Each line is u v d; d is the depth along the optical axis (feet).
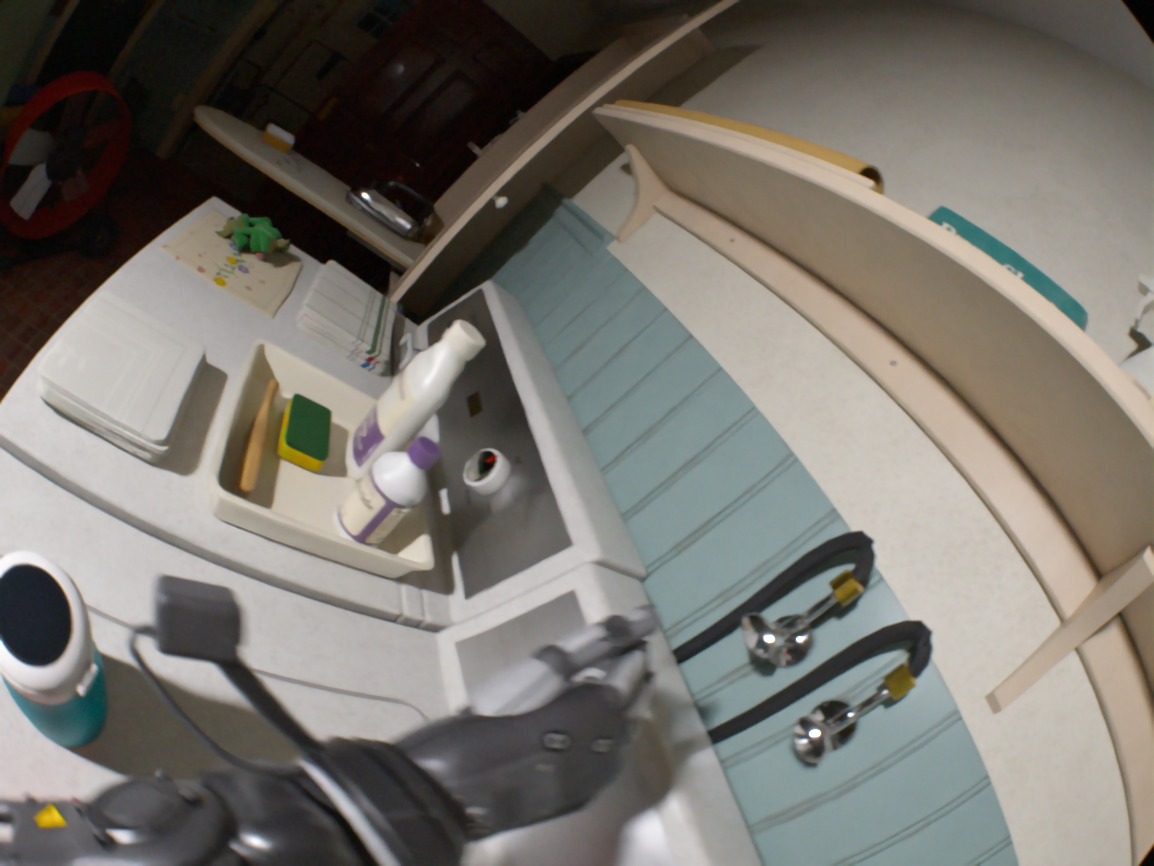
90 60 2.607
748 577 1.517
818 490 1.454
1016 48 0.987
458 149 7.899
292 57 9.536
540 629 1.381
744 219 1.973
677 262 2.422
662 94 3.567
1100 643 0.501
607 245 2.949
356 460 1.687
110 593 0.701
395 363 2.581
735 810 1.004
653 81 3.565
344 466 1.738
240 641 0.308
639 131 2.092
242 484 1.191
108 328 0.951
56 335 0.831
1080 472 0.593
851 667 1.125
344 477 1.699
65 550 0.634
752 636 1.096
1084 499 0.604
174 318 1.384
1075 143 0.776
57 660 0.291
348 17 9.199
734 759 1.224
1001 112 1.148
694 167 1.925
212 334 1.533
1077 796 0.319
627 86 3.566
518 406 2.161
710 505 1.729
